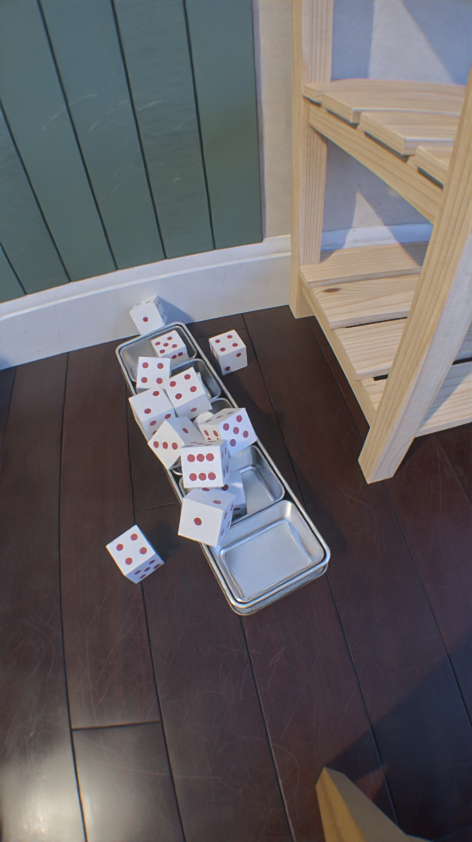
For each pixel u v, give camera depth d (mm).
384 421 482
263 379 720
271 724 409
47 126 454
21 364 792
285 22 409
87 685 442
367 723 399
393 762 367
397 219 723
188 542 555
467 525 535
